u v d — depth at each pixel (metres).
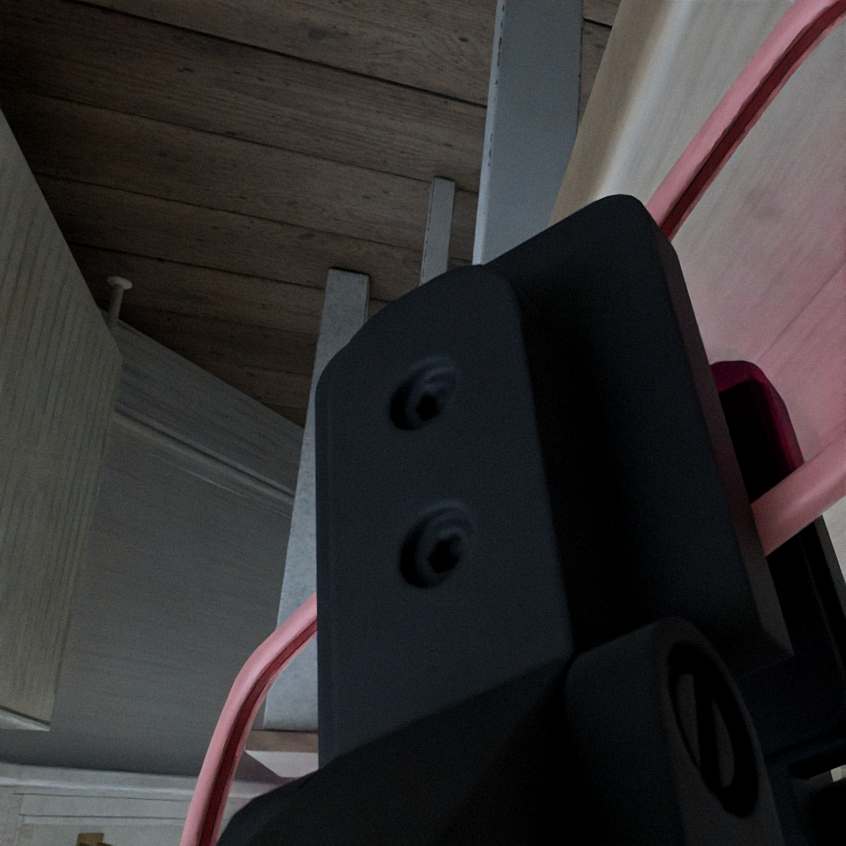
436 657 0.054
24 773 1.418
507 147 0.743
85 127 1.223
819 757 0.076
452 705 0.052
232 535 1.940
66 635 1.380
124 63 1.119
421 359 0.065
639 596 0.059
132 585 1.702
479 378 0.062
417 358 0.065
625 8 0.144
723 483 0.060
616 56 0.147
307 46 1.093
